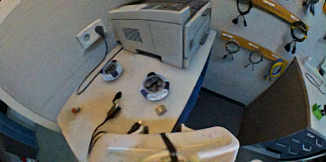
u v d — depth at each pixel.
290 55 0.360
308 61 0.226
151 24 0.309
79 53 0.420
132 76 0.428
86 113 0.353
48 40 0.253
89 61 0.489
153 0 0.436
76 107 0.374
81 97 0.402
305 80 0.220
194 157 0.090
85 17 0.367
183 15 0.243
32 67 0.214
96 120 0.332
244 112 1.015
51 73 0.311
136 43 0.433
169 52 0.370
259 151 0.649
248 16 0.427
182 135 0.142
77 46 0.396
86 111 0.358
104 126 0.317
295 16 0.186
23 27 0.120
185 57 0.351
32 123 1.086
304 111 0.184
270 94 0.594
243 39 0.542
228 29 0.578
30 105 0.221
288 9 0.206
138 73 0.433
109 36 0.543
